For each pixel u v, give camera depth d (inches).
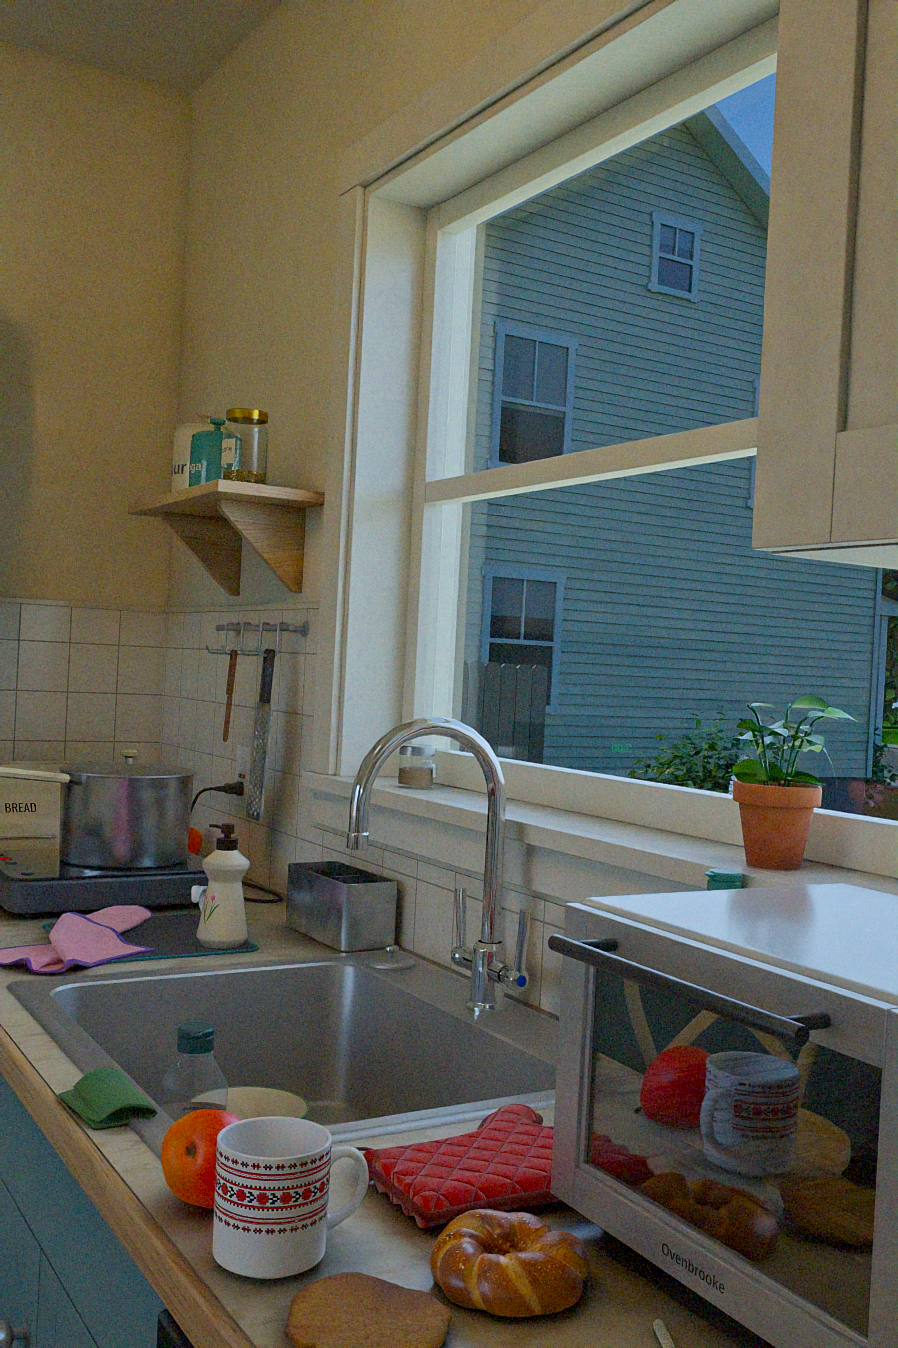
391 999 65.96
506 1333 31.83
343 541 83.04
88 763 85.31
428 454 83.69
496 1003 61.23
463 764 78.26
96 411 110.32
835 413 31.56
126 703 112.37
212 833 101.82
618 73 64.14
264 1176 33.51
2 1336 51.38
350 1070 68.78
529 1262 32.86
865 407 31.15
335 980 69.56
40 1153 51.71
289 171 94.02
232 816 98.28
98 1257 44.34
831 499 31.57
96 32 103.09
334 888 73.37
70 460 109.31
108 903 79.29
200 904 78.85
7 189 105.90
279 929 77.83
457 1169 39.32
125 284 111.26
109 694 111.56
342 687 83.09
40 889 76.99
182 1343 35.43
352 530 82.77
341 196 84.76
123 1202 38.46
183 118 113.46
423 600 83.86
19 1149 54.79
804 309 32.58
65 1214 48.17
